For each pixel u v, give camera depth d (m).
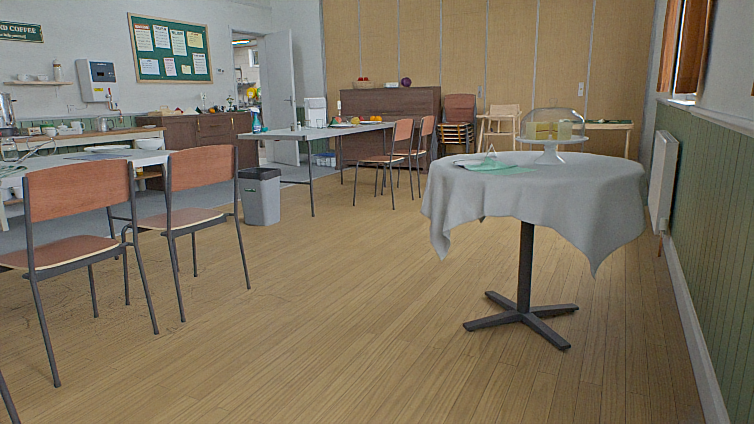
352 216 4.234
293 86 7.129
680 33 3.736
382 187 5.079
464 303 2.413
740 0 1.739
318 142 7.737
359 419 1.567
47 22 4.700
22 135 4.514
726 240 1.556
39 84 4.632
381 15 6.805
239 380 1.803
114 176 1.914
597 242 1.735
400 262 3.032
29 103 4.623
